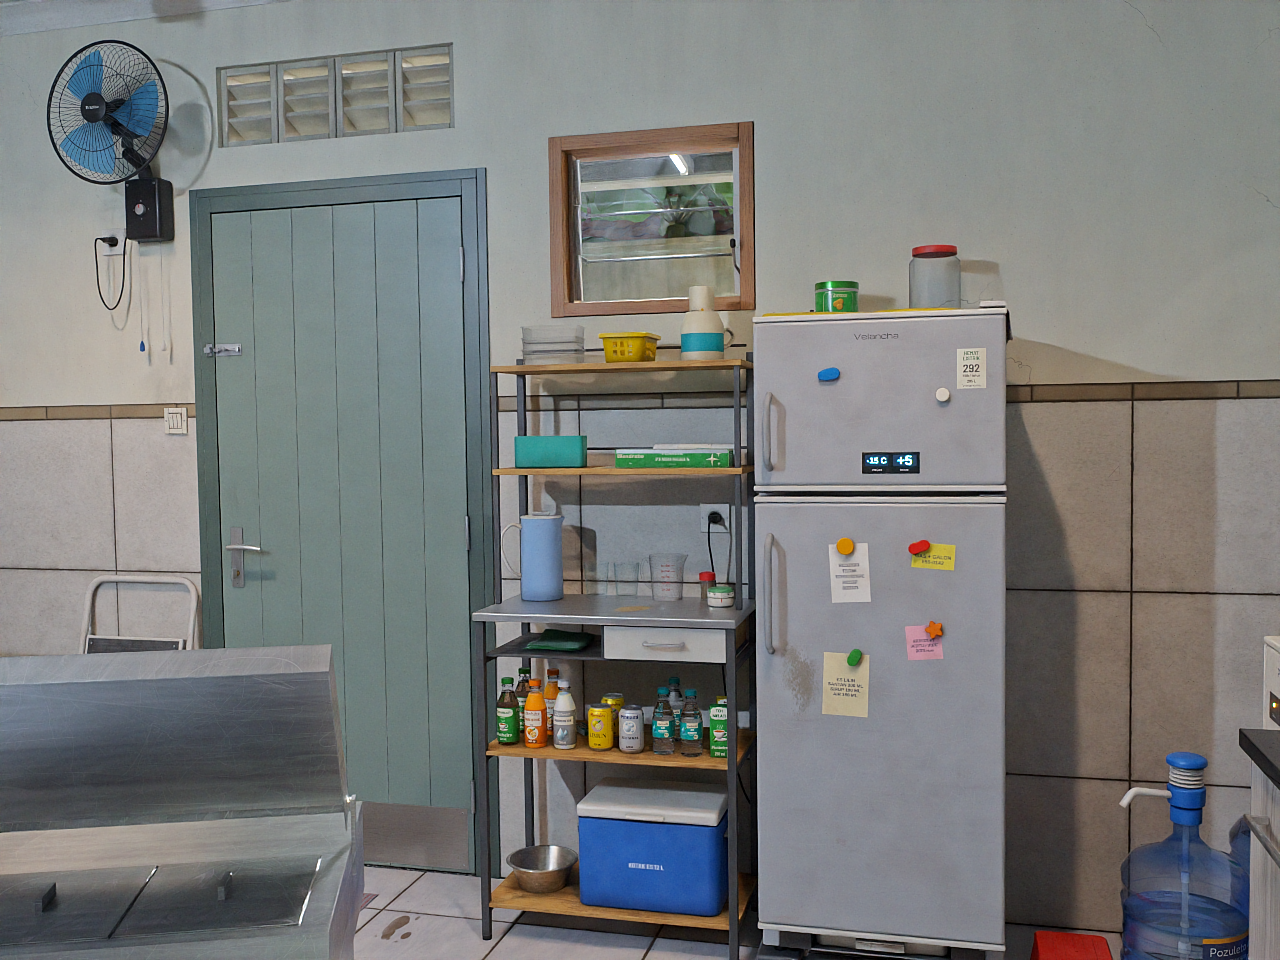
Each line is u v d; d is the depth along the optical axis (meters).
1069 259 3.060
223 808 1.256
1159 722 3.062
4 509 3.956
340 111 3.588
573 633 3.245
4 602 3.975
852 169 3.189
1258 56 2.923
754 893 3.231
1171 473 3.024
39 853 1.253
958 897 2.582
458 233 3.480
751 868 3.286
